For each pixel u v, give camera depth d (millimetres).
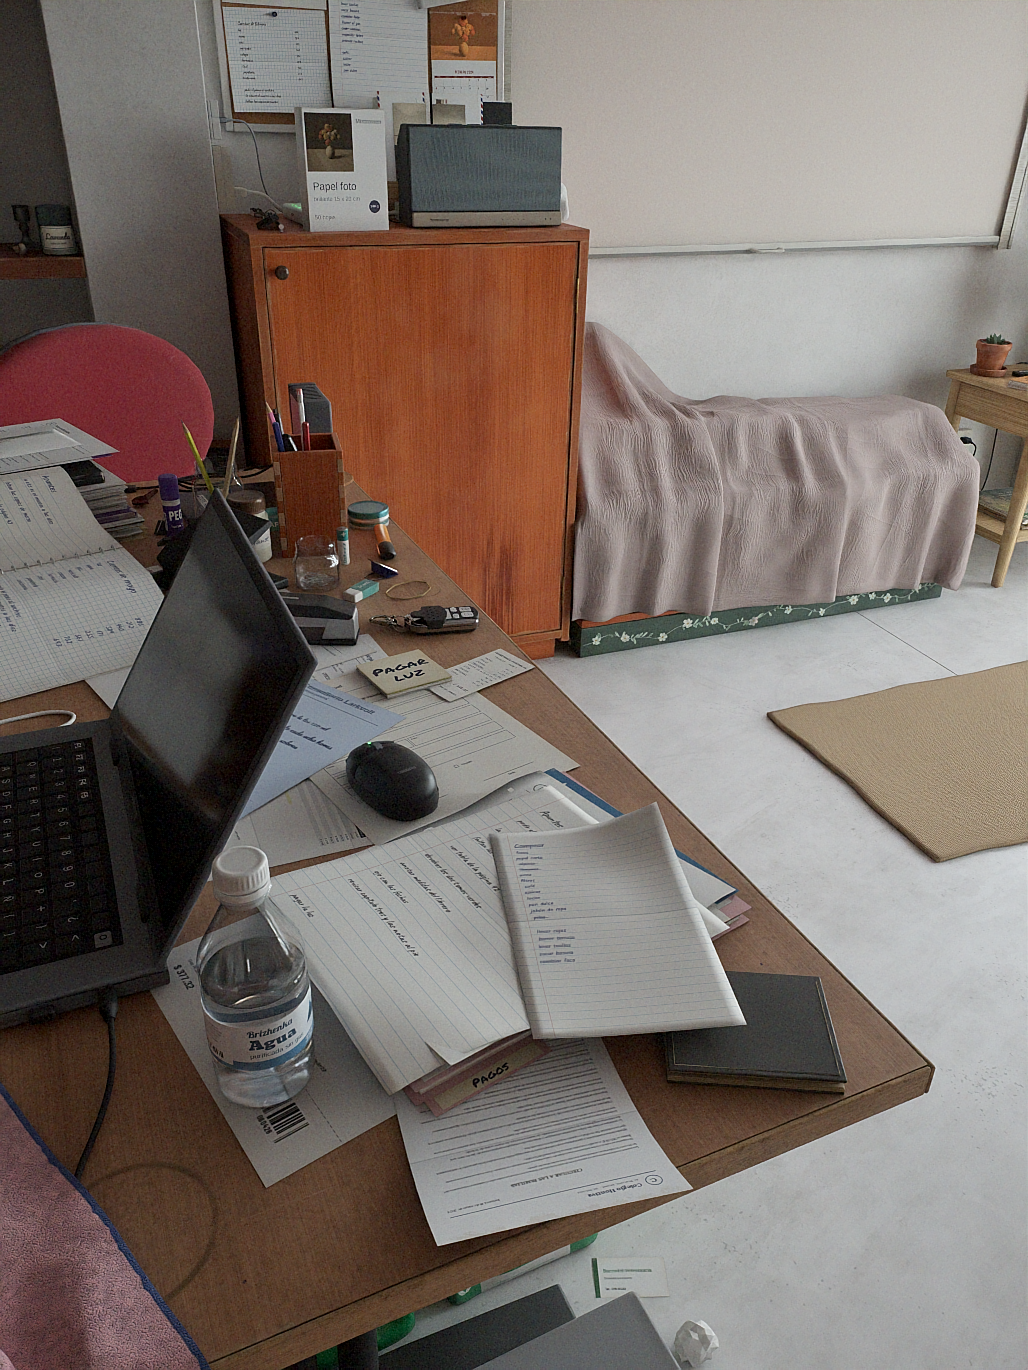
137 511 1550
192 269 2273
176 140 2155
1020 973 1805
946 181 3062
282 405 2212
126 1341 515
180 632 893
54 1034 689
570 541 2625
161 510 1557
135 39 2055
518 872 803
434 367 2297
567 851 830
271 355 2167
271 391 2187
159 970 716
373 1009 661
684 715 2541
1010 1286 1327
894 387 3367
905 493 2936
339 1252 564
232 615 799
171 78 2105
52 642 1130
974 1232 1388
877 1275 1334
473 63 2416
